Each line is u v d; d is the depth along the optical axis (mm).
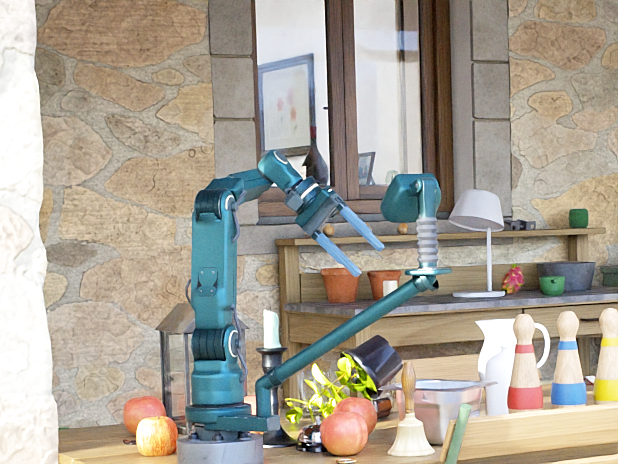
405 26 6422
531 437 2770
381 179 7397
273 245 5680
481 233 5884
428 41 6121
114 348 5423
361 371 3305
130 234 5419
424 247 2544
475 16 5999
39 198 2028
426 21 6110
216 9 5504
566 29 6199
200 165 5522
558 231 6046
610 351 3100
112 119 5359
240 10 5546
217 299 2711
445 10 6115
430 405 2910
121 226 5402
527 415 2737
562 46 6196
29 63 2010
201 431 2736
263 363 2973
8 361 2018
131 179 5408
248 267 5648
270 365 2966
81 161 5316
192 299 2731
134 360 5473
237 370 2751
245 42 5565
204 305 2720
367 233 2869
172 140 5466
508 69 6086
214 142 5541
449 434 2677
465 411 2645
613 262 6403
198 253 2729
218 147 5548
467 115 6076
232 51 5545
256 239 5646
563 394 3049
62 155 5282
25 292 2023
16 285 2017
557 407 3062
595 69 6288
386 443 2973
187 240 5527
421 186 2533
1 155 1994
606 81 6307
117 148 5384
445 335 5382
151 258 5462
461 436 2671
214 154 5545
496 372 3200
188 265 5531
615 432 2861
